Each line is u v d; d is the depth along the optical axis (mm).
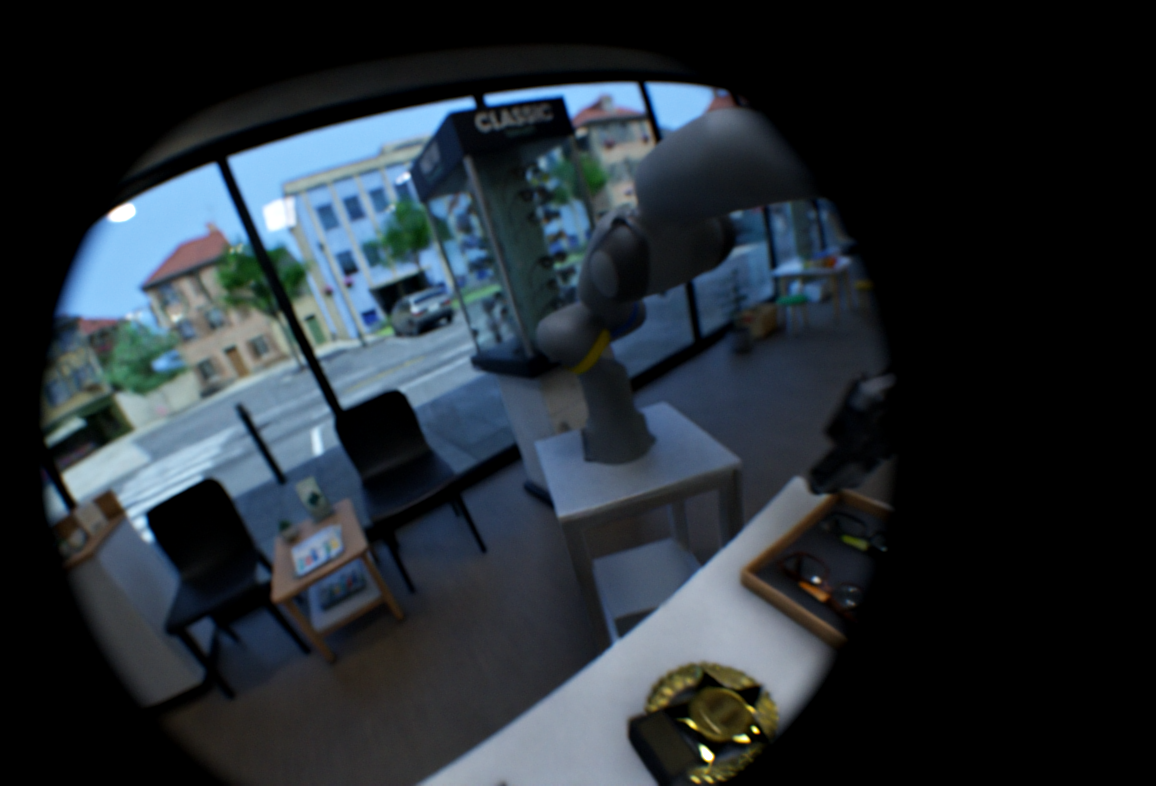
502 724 1095
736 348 2873
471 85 1975
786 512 534
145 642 1389
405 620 1642
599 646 974
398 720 1215
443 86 1917
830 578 403
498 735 410
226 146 1580
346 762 1118
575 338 790
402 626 1615
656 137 2595
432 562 1944
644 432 906
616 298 509
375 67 1718
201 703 1515
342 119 1764
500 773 370
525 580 1614
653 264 467
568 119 1340
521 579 1628
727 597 458
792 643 368
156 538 1631
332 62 1596
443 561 1921
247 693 1512
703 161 323
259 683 1550
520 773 363
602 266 492
